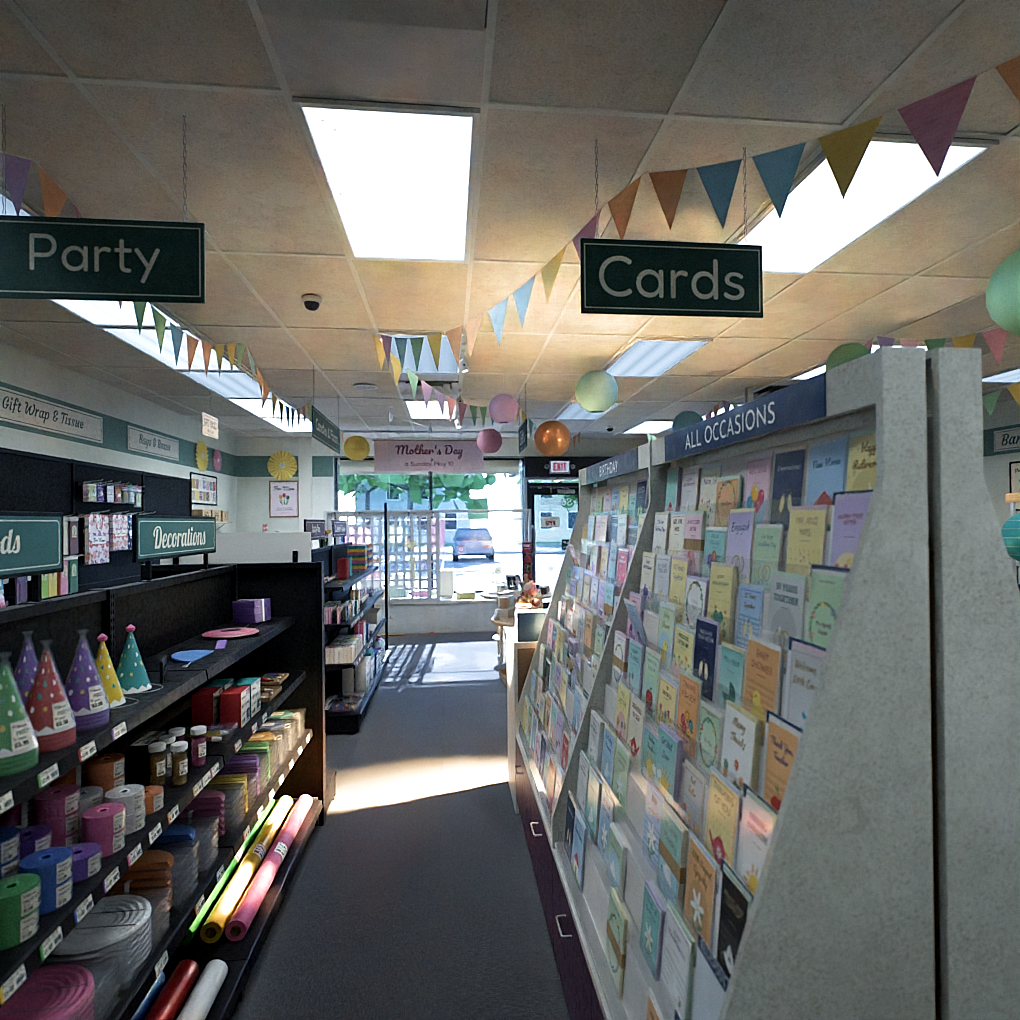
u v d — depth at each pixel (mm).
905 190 2566
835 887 1021
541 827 2454
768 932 1008
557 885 2095
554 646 3154
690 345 4807
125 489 6017
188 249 2057
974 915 1047
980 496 1054
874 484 1130
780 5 1659
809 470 1351
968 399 1053
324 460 9796
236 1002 2071
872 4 1659
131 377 5737
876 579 1033
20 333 4378
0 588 4331
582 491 3441
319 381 5976
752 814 1138
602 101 2032
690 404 7359
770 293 3774
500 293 3729
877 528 1034
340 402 7014
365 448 8389
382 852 3043
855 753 1026
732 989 1003
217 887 2401
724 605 1537
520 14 1680
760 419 1454
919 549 1041
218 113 2072
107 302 3755
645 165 2386
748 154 2335
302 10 1645
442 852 3037
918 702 1039
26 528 1671
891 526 1036
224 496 9131
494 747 4447
